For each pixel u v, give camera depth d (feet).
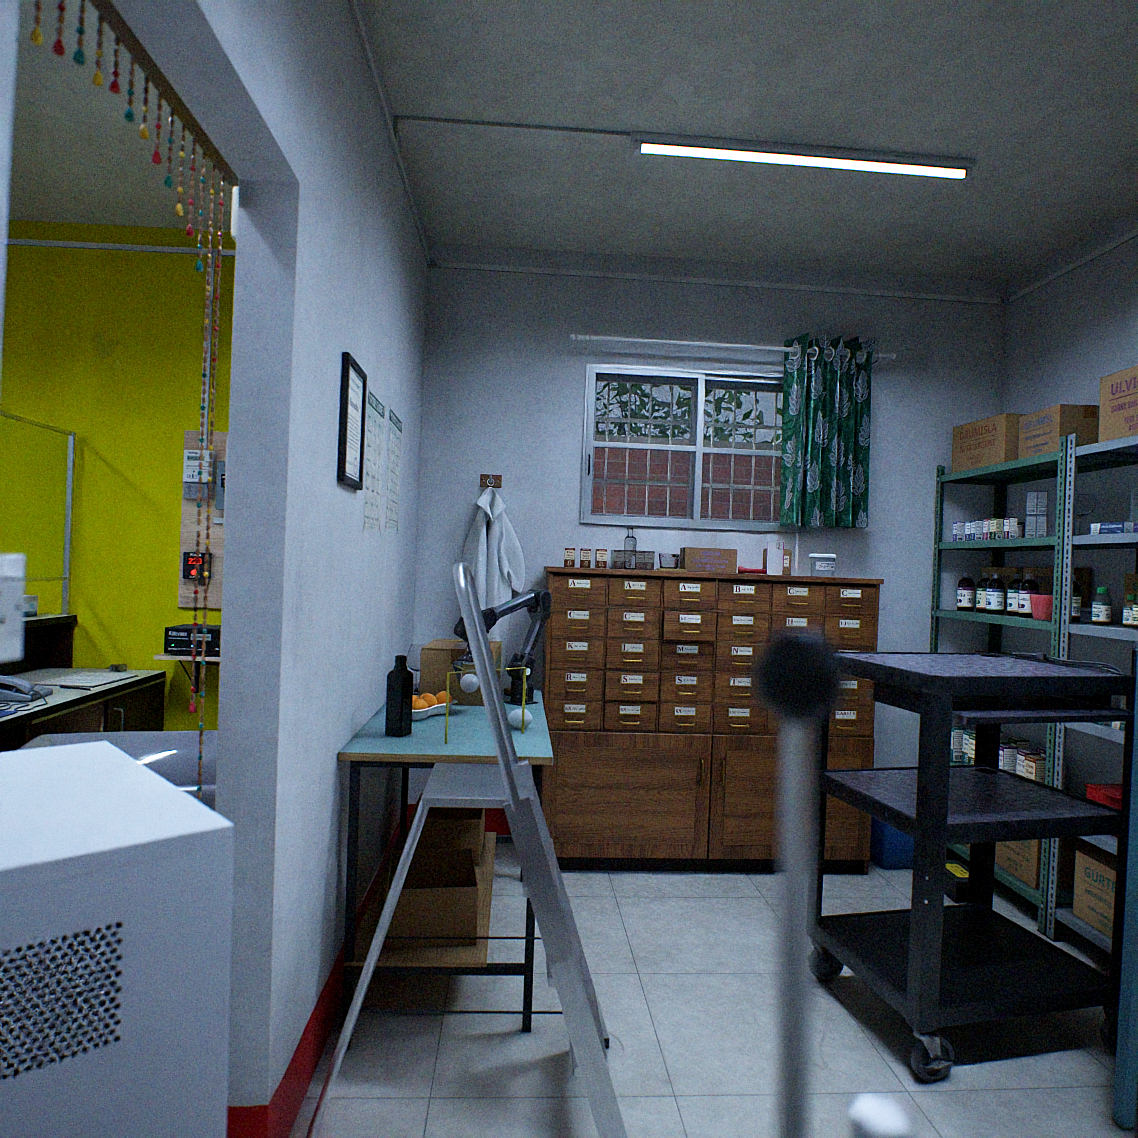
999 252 11.595
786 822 0.916
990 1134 6.076
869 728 11.399
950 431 12.678
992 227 10.781
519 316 12.197
